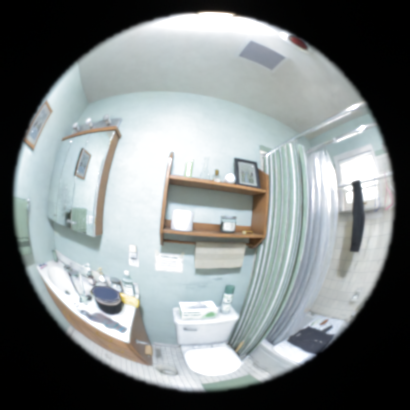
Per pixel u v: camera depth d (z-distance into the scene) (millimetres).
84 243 712
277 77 564
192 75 735
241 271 947
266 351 380
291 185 669
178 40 272
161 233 698
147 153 869
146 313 761
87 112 738
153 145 881
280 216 743
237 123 1035
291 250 616
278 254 689
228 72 668
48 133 246
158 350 597
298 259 583
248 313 759
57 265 455
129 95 851
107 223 778
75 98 391
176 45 340
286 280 619
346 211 728
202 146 953
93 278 620
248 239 974
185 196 903
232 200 968
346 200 785
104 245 757
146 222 840
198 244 820
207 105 993
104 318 315
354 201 464
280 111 998
